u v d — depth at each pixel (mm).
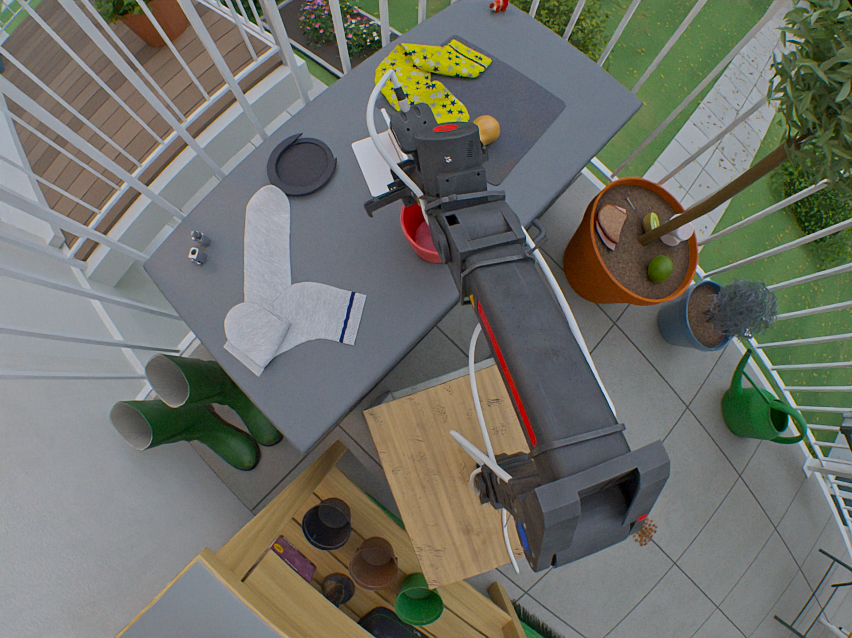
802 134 354
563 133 643
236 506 1046
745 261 860
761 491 1079
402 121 392
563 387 239
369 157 631
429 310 608
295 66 585
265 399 594
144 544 640
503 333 270
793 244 676
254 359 587
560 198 1187
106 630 403
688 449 1102
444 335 1142
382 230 622
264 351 585
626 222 899
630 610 1042
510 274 296
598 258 858
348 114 645
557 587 1058
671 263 825
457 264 331
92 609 414
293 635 316
